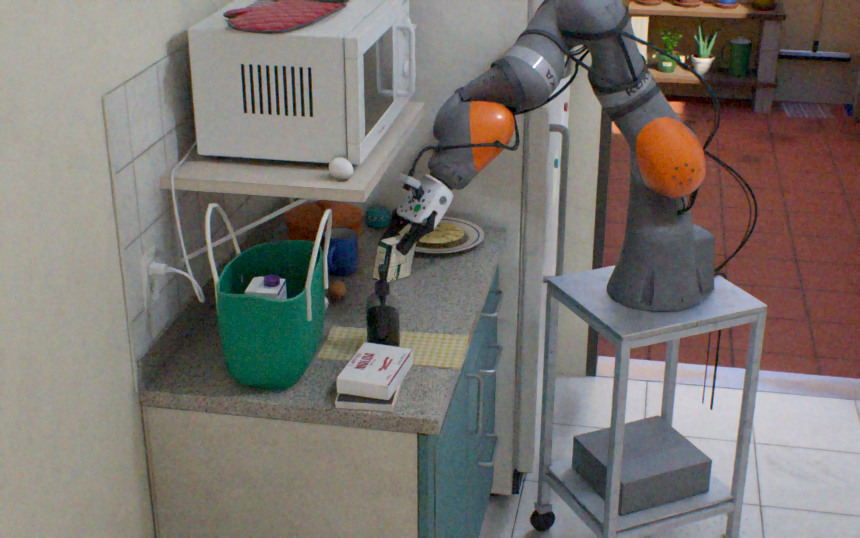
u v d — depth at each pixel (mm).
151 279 2407
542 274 3286
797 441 3917
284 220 3229
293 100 2398
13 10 1829
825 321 4713
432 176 2652
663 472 3175
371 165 2475
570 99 3925
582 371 4311
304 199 2442
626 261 3019
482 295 2805
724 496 3252
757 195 5990
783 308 4818
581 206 4064
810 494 3645
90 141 2112
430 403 2353
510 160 3158
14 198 1875
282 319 2306
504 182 3185
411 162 3211
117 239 2251
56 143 1993
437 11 3036
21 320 1925
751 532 3472
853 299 4896
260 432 2385
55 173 1997
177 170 2445
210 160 2502
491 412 3333
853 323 4698
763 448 3878
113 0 2158
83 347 2148
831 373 4332
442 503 2551
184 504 2492
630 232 2998
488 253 3028
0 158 1825
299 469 2403
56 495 2090
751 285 5018
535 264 3262
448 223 3141
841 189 6070
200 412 2392
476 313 2720
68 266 2068
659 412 4082
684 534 3463
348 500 2411
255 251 2542
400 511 2398
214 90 2422
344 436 2352
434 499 2457
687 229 2972
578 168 4013
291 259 2563
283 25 2346
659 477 3173
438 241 3031
